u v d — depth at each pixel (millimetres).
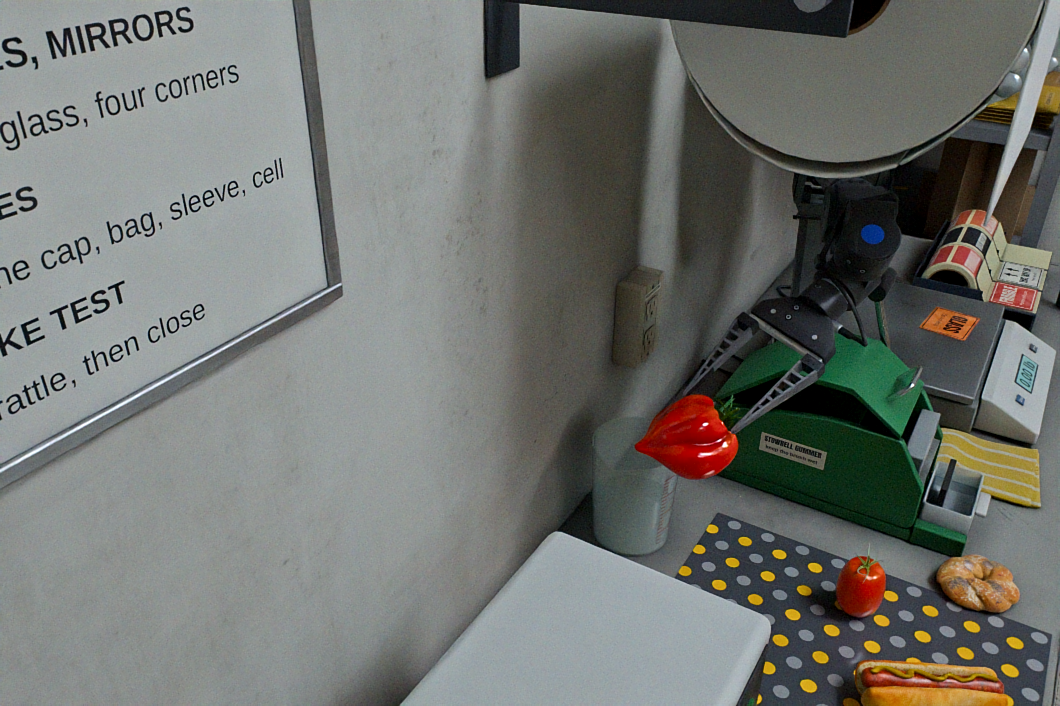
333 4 607
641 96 1072
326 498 751
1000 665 1014
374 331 745
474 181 813
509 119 835
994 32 636
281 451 685
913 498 1158
